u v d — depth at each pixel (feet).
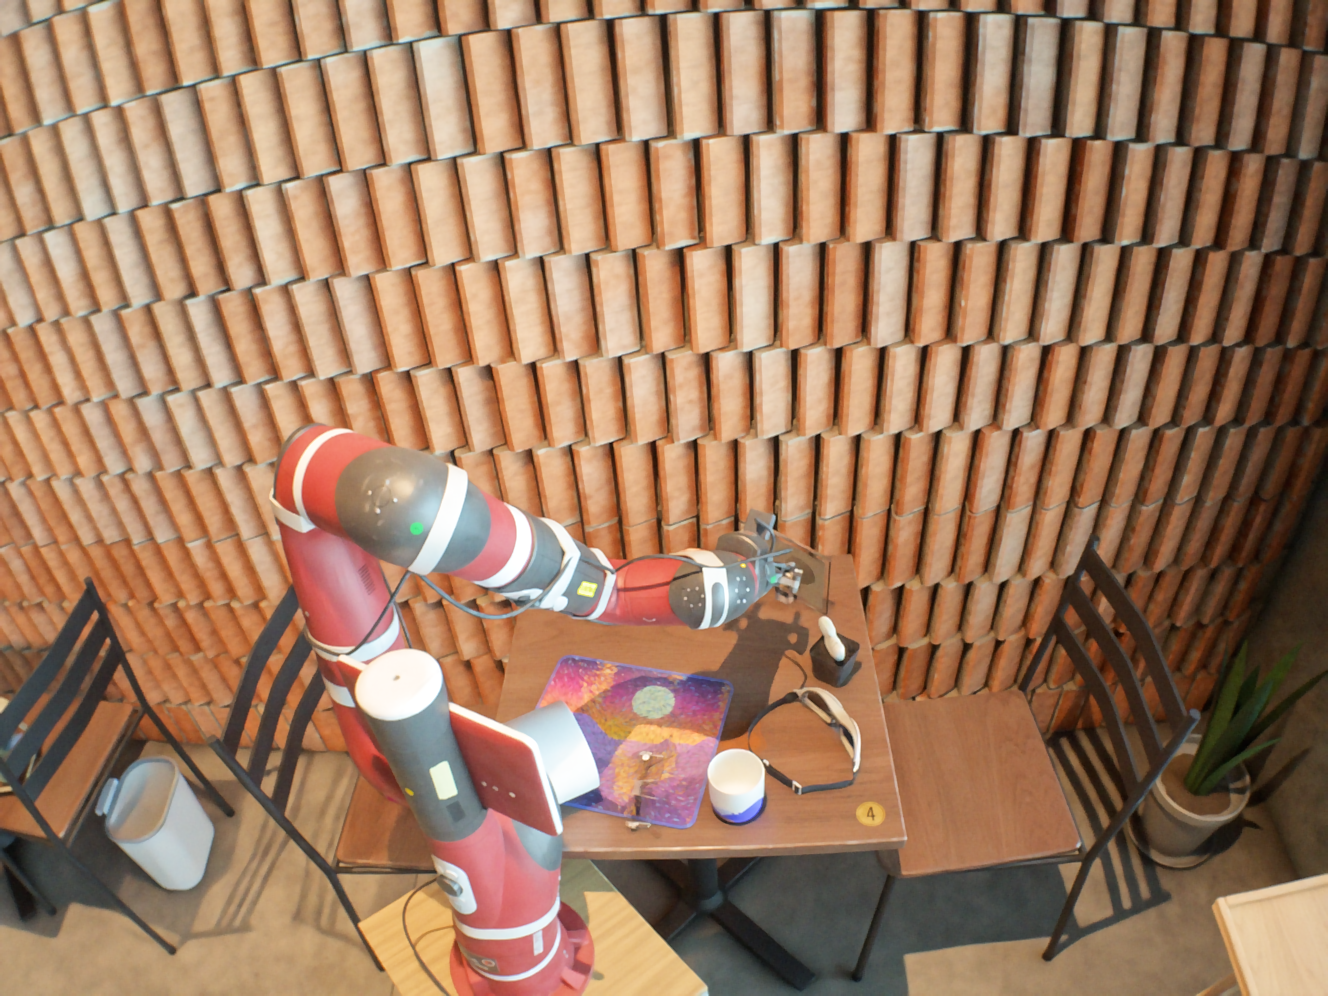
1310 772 5.406
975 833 4.629
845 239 4.442
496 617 2.892
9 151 3.958
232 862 6.255
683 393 4.962
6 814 4.874
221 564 5.912
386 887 6.105
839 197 4.304
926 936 5.560
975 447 5.268
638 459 5.276
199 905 5.920
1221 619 6.081
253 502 5.557
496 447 5.277
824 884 5.977
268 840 6.436
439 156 4.118
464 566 2.656
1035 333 4.699
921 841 4.628
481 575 2.781
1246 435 5.140
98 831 6.437
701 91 3.959
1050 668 6.440
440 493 2.488
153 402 5.035
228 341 4.826
